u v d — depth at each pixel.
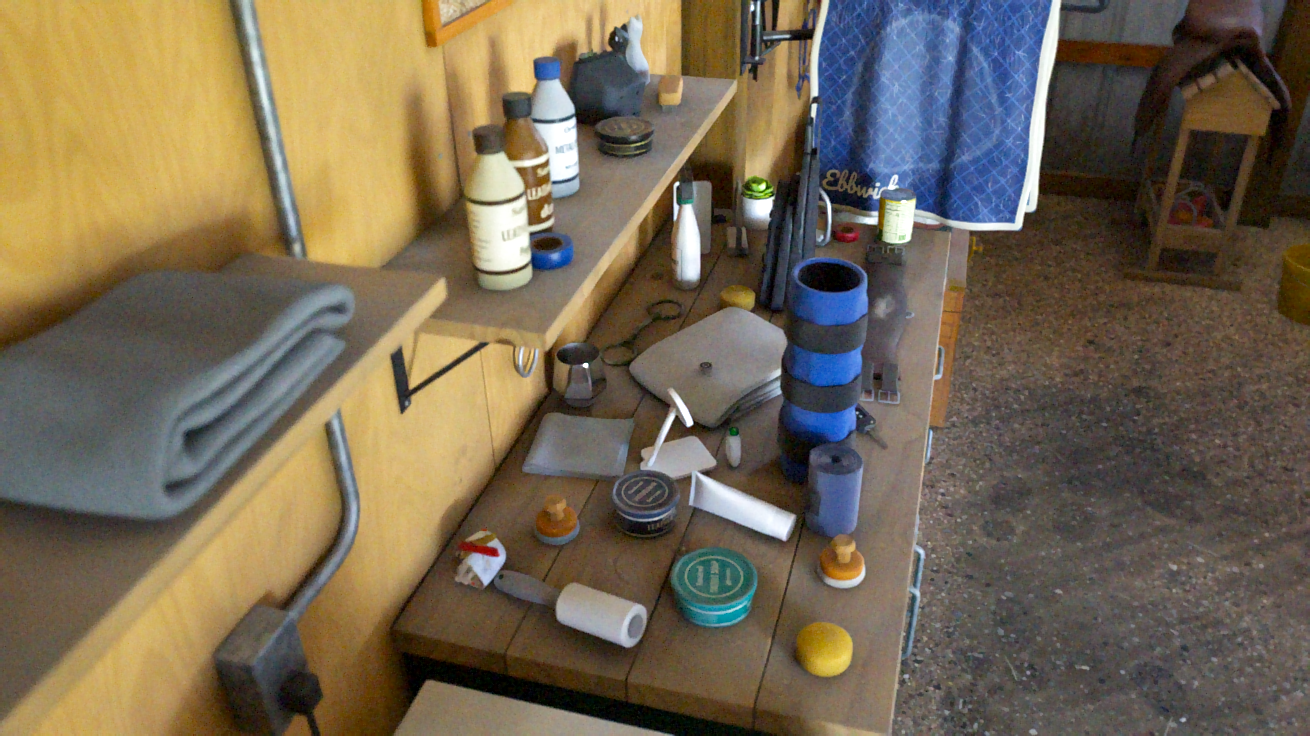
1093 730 2.172
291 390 0.716
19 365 0.629
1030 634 2.406
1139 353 3.454
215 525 0.625
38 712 0.507
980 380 3.331
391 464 1.248
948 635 2.410
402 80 1.151
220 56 0.861
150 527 0.607
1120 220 4.322
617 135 1.423
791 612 1.306
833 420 1.447
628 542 1.422
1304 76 3.946
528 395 1.658
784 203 1.883
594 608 1.241
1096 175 4.523
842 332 1.364
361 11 1.054
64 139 0.718
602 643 1.267
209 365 0.640
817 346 1.378
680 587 1.290
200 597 0.931
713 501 1.445
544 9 1.508
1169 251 4.103
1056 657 2.345
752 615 1.303
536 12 1.482
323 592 1.135
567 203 1.308
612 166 1.414
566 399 1.673
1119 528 2.714
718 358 1.742
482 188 1.050
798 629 1.282
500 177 1.050
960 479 2.901
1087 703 2.233
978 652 2.364
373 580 1.242
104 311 0.714
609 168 1.407
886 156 2.263
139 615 0.570
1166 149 4.407
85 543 0.596
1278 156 4.123
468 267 1.160
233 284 0.743
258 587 1.016
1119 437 3.056
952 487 2.872
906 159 2.277
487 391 1.498
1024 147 2.163
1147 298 3.780
